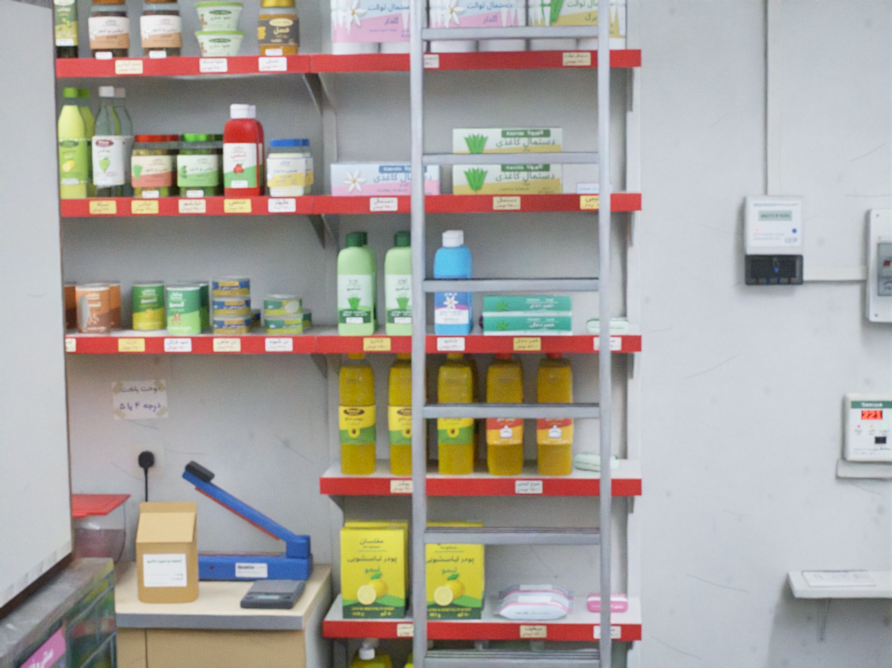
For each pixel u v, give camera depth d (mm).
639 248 4036
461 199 3811
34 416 2624
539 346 3832
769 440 4109
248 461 4221
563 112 4047
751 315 4080
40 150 2655
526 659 3643
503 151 3812
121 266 4176
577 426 4126
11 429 2521
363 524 4018
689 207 4065
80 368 4231
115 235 4169
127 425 4237
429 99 4070
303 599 3908
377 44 3850
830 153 4023
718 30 4014
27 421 2592
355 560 3948
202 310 4031
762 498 4125
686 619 4173
